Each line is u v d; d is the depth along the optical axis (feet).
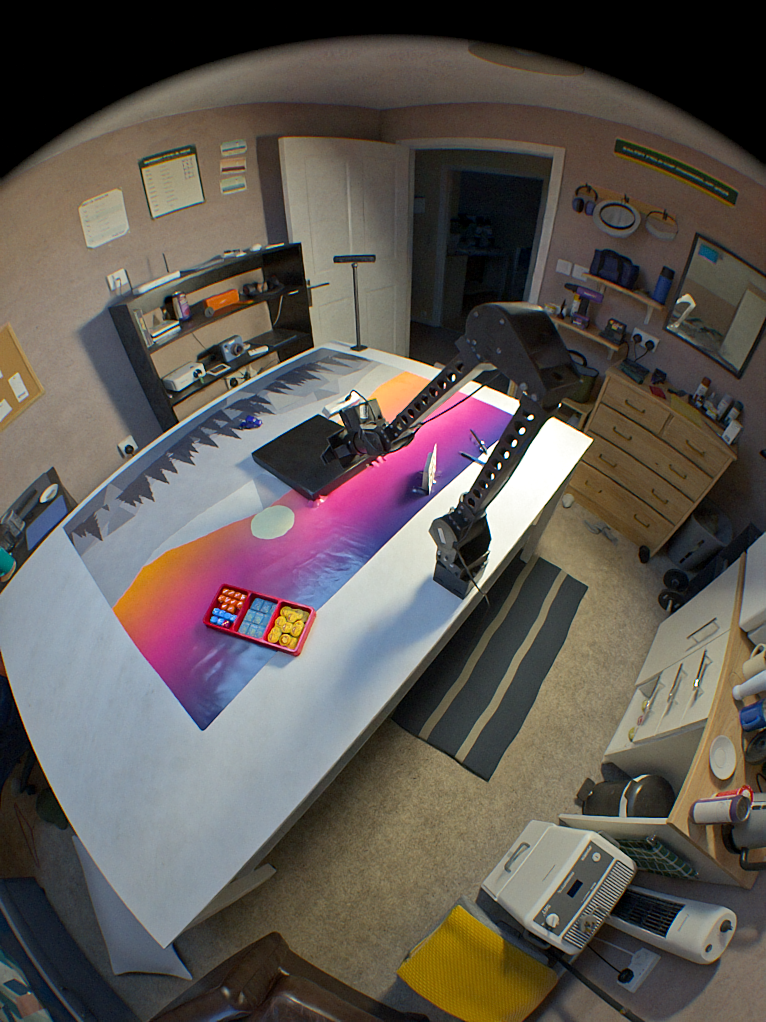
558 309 4.375
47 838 3.665
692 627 3.800
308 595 2.587
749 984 0.834
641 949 2.272
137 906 1.617
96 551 2.826
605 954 2.738
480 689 4.898
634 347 4.142
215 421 3.618
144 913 1.602
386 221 4.120
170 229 2.407
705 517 5.278
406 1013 2.927
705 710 2.543
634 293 3.062
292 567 2.690
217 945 3.355
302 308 4.610
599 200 2.159
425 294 9.476
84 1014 1.655
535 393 1.056
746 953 1.139
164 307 3.552
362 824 4.185
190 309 3.926
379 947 3.483
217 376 4.448
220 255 3.424
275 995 2.255
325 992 2.572
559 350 1.052
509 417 3.589
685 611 4.304
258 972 2.423
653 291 3.096
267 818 1.957
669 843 2.329
